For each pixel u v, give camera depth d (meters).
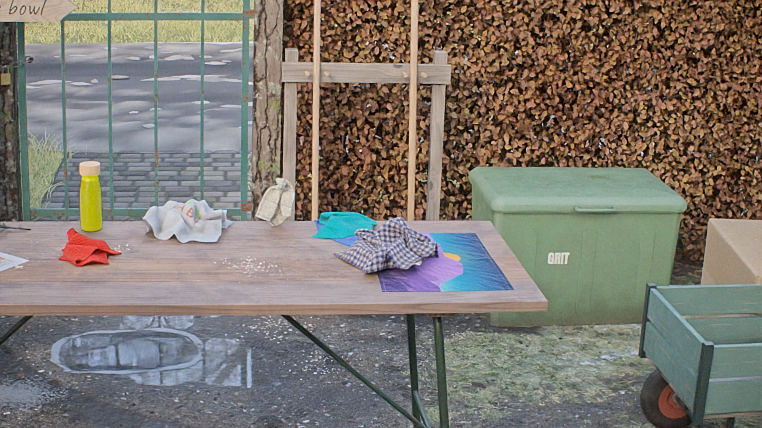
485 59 5.316
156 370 4.380
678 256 5.730
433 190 5.188
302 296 3.023
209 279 3.114
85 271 3.130
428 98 5.756
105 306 2.906
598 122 5.487
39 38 12.117
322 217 3.620
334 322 4.915
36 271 3.112
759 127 5.599
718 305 3.901
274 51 5.131
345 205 5.549
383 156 5.407
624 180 5.037
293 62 4.940
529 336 4.843
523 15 5.346
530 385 4.385
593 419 4.123
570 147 5.732
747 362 3.407
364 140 5.398
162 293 3.000
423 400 4.235
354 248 3.288
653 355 3.805
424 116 5.591
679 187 5.633
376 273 3.211
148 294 2.989
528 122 5.420
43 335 4.636
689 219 5.712
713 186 5.920
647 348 3.862
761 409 3.462
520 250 4.825
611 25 5.496
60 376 4.279
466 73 5.308
